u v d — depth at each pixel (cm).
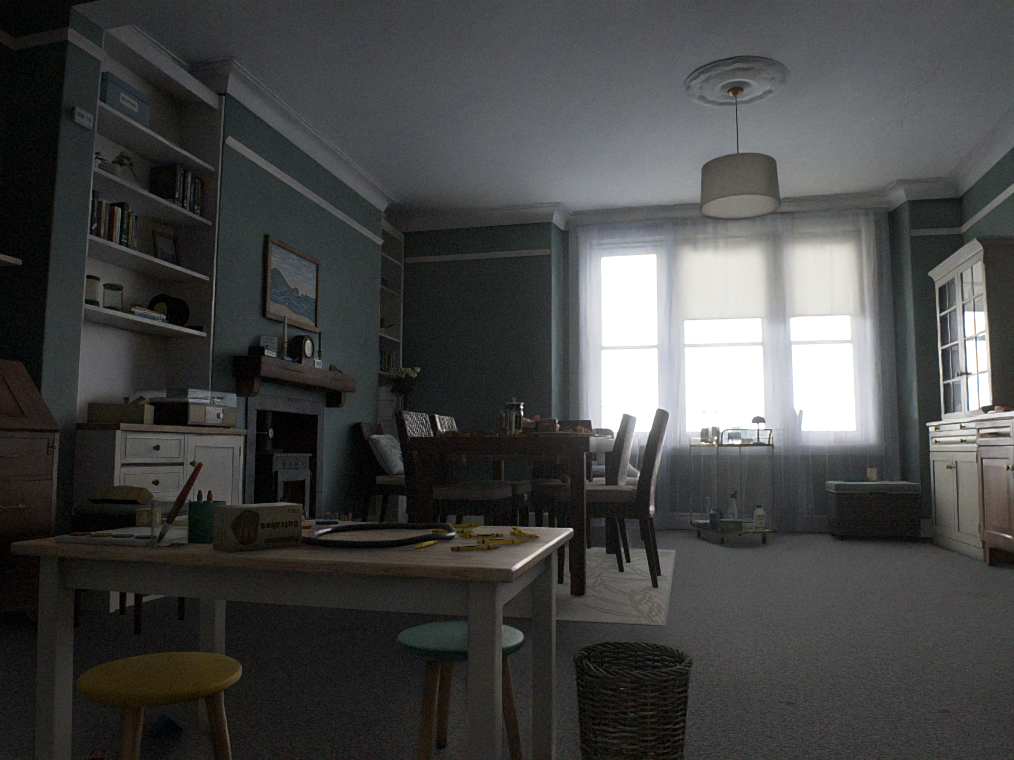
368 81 441.1
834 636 271.8
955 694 203.7
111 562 131.9
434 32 388.2
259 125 459.2
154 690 120.5
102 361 368.6
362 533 154.5
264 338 451.4
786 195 636.5
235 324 432.7
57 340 306.5
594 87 448.3
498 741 113.4
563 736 177.6
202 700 177.1
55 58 311.9
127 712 120.9
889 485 554.3
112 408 334.8
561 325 687.9
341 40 395.5
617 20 376.3
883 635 272.0
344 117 489.9
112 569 131.7
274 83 442.4
